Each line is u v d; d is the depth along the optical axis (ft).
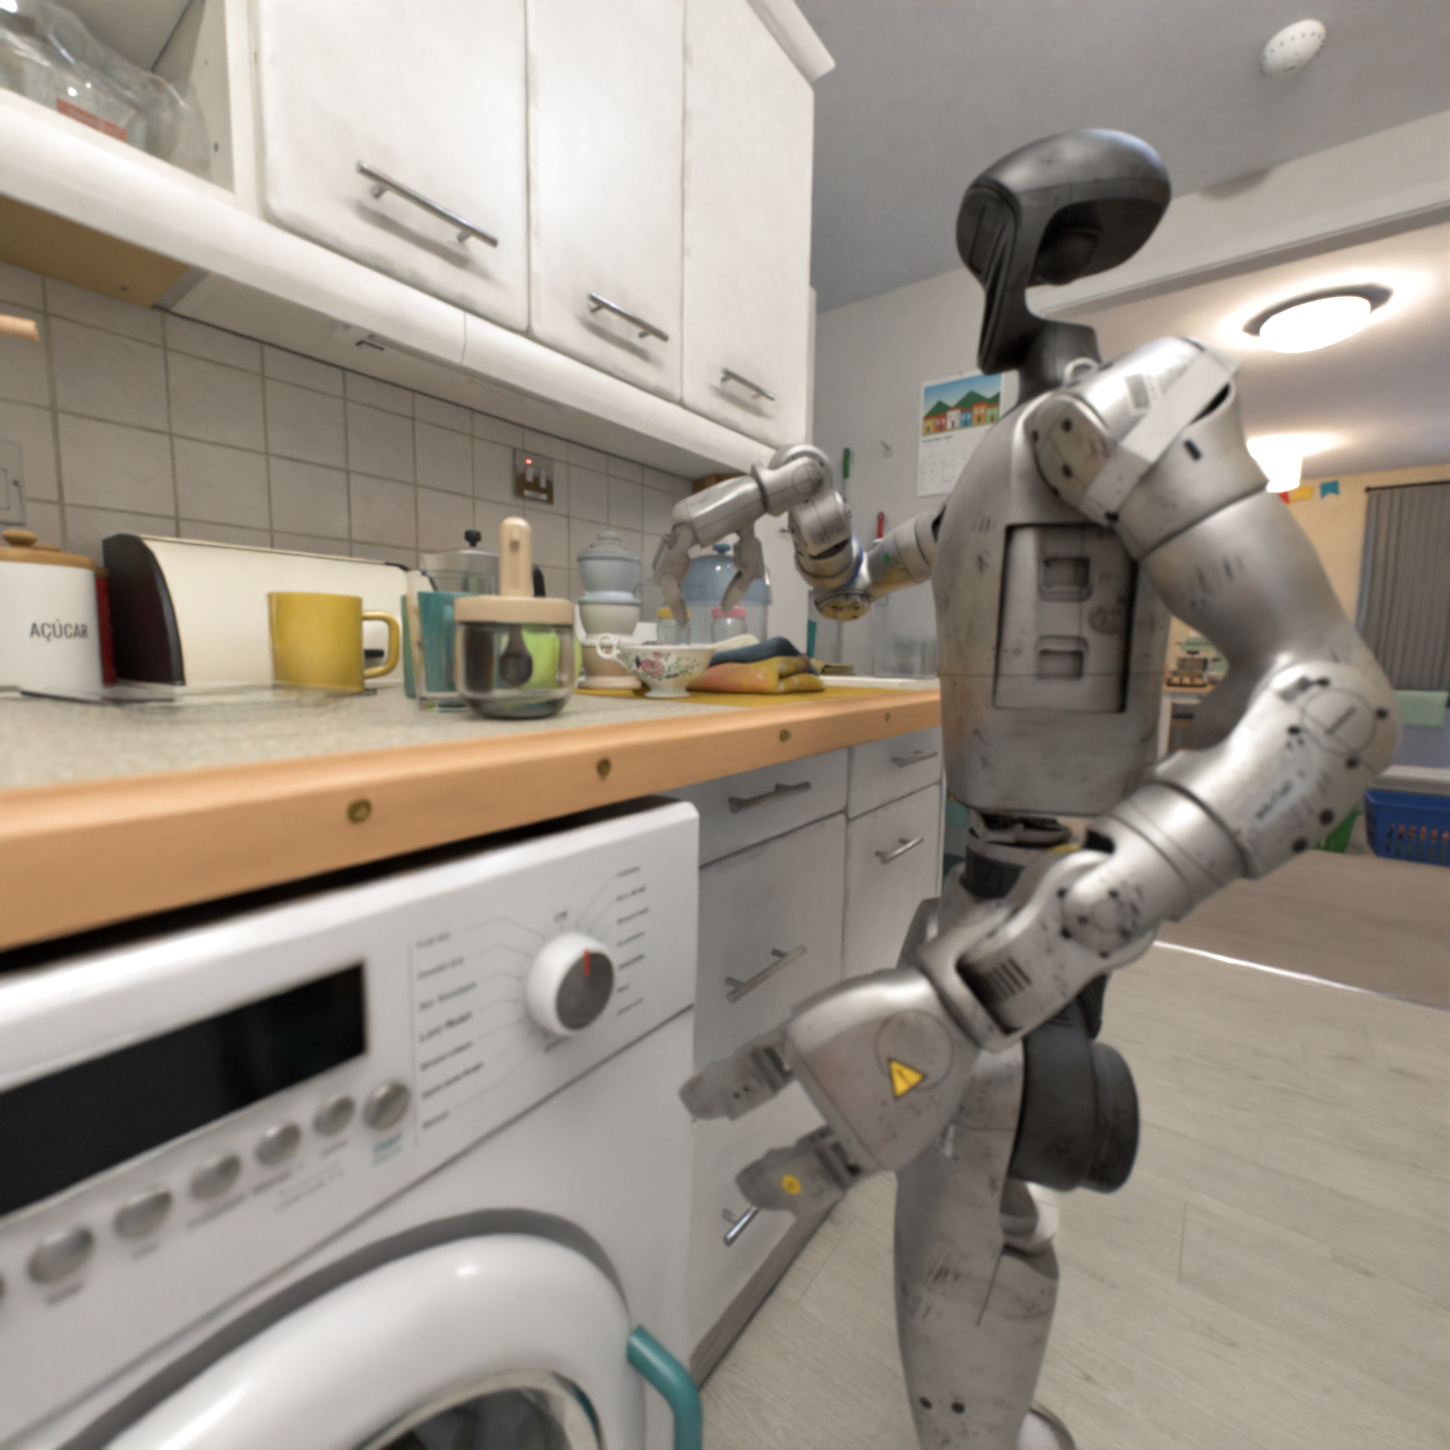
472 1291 1.070
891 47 5.062
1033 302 7.484
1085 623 1.425
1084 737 1.463
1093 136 1.481
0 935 0.704
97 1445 0.817
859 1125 1.088
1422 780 12.999
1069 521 1.397
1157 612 1.394
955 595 1.596
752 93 3.894
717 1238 2.607
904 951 2.255
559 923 1.272
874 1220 3.731
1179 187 6.533
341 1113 0.962
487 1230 1.252
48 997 0.723
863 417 8.826
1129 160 1.457
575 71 2.915
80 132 1.773
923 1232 1.423
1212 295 8.486
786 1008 2.910
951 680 1.671
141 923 0.867
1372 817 10.869
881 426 8.688
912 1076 1.083
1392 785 12.689
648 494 4.851
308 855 0.936
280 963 0.894
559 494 4.228
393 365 3.144
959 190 6.620
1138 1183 4.019
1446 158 5.593
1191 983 6.475
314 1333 0.915
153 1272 0.808
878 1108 1.086
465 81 2.527
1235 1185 4.014
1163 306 8.771
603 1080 1.411
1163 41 4.980
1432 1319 3.217
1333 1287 3.373
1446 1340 3.119
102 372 2.518
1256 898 8.770
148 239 1.875
